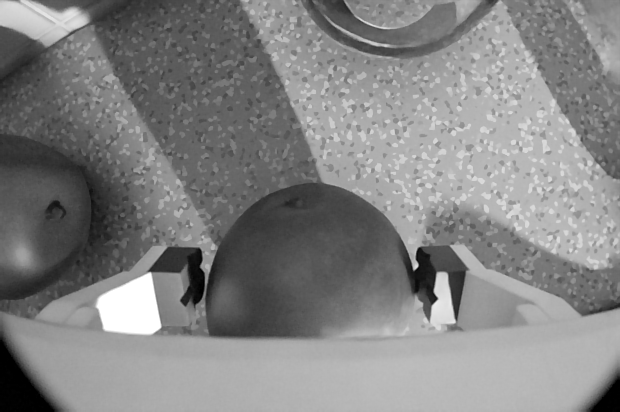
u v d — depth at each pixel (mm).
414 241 142
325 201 95
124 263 146
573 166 143
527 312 65
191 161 150
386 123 148
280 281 76
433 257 92
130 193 149
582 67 148
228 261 85
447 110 148
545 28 150
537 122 146
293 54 154
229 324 79
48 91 158
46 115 156
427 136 147
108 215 149
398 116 148
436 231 142
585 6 151
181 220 147
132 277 78
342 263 80
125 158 151
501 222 141
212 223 146
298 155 148
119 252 147
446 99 148
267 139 150
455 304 88
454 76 149
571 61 148
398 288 86
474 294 83
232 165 149
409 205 144
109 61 158
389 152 147
